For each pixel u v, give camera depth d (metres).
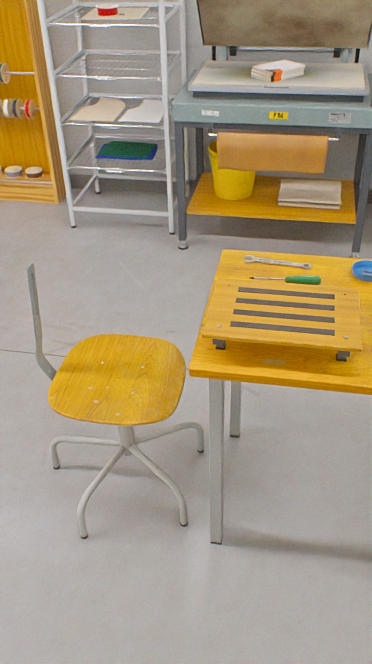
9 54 3.671
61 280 3.222
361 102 2.901
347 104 2.886
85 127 3.877
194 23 3.408
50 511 2.067
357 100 2.898
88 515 2.050
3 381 2.598
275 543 1.947
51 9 3.503
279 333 1.440
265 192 3.508
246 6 2.981
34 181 3.923
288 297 1.558
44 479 2.176
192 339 2.793
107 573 1.880
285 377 1.449
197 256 3.382
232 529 1.992
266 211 3.318
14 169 4.019
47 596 1.826
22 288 3.171
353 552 1.914
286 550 1.926
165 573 1.875
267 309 1.518
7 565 1.910
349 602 1.786
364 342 1.546
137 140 3.864
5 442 2.321
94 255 3.420
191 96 3.050
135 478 2.168
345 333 1.433
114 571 1.884
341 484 2.124
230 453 2.248
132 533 1.990
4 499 2.111
